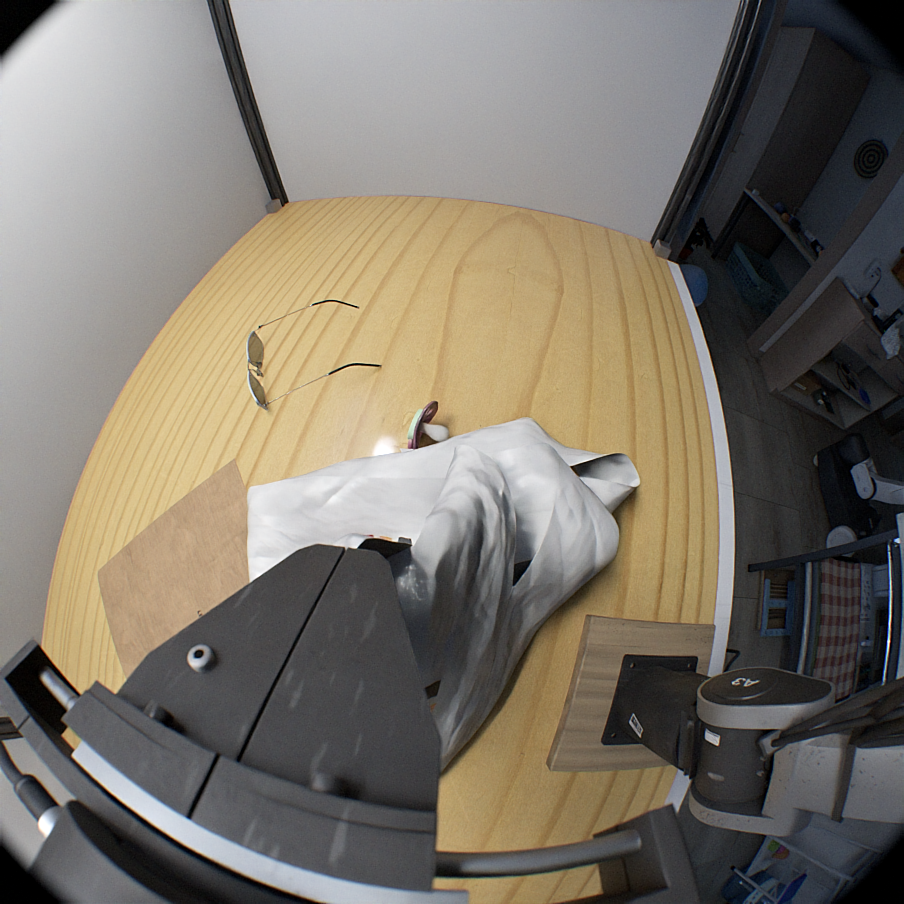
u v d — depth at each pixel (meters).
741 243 1.625
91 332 0.280
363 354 0.370
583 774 0.186
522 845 0.152
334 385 0.353
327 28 0.208
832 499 0.948
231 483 0.304
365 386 0.351
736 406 1.282
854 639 0.456
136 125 0.172
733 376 1.364
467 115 0.374
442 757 0.156
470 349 0.371
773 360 1.282
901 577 0.245
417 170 0.499
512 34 0.214
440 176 0.505
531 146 0.406
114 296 0.301
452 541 0.141
